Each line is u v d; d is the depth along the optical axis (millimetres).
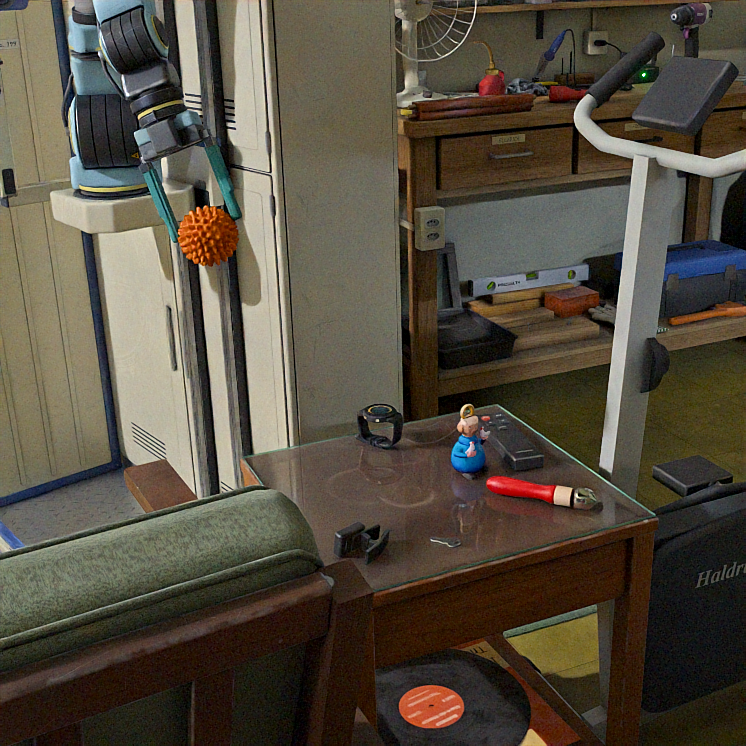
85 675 722
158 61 1323
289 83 1615
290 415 1801
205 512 829
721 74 1351
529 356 3066
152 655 745
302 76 1626
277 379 1796
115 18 1318
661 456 2810
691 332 3282
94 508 2283
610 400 1540
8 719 709
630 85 3128
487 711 1587
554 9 3147
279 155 1642
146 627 757
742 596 1712
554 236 3561
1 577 750
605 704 1743
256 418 1888
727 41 3586
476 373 3005
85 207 1636
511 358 3055
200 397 2001
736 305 3358
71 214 1681
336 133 1696
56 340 2283
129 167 1705
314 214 1712
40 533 2188
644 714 1765
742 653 1760
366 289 1825
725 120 3034
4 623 723
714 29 3549
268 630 795
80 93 1639
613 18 3379
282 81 1606
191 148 1726
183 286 1922
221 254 1352
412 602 1252
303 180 1680
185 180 1769
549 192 3496
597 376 3360
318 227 1724
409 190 2767
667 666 1694
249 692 884
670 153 1383
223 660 788
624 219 3655
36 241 2195
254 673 870
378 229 1805
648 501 2580
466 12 3037
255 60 1606
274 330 1763
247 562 799
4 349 2214
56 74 2128
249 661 806
